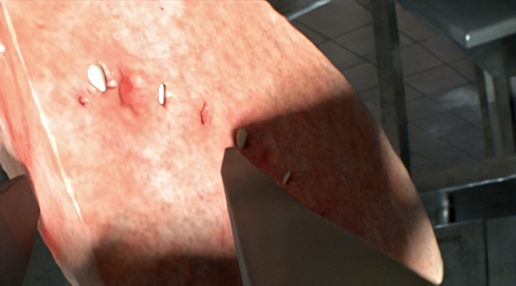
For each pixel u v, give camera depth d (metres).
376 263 0.063
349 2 1.693
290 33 0.157
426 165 3.143
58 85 0.113
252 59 0.145
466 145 2.792
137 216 0.115
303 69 0.156
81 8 0.121
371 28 1.824
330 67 0.163
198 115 0.131
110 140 0.116
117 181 0.115
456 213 1.164
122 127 0.119
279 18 0.156
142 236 0.115
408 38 1.861
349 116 0.161
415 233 0.162
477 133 2.625
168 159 0.123
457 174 0.987
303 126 0.148
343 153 0.154
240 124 0.137
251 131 0.138
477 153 2.894
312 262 0.067
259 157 0.137
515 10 1.278
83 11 0.121
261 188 0.093
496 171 0.928
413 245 0.160
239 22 0.146
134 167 0.118
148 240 0.115
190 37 0.135
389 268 0.062
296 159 0.143
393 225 0.158
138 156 0.119
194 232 0.122
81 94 0.115
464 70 2.036
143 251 0.114
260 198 0.089
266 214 0.083
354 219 0.149
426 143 2.807
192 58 0.134
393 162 0.167
